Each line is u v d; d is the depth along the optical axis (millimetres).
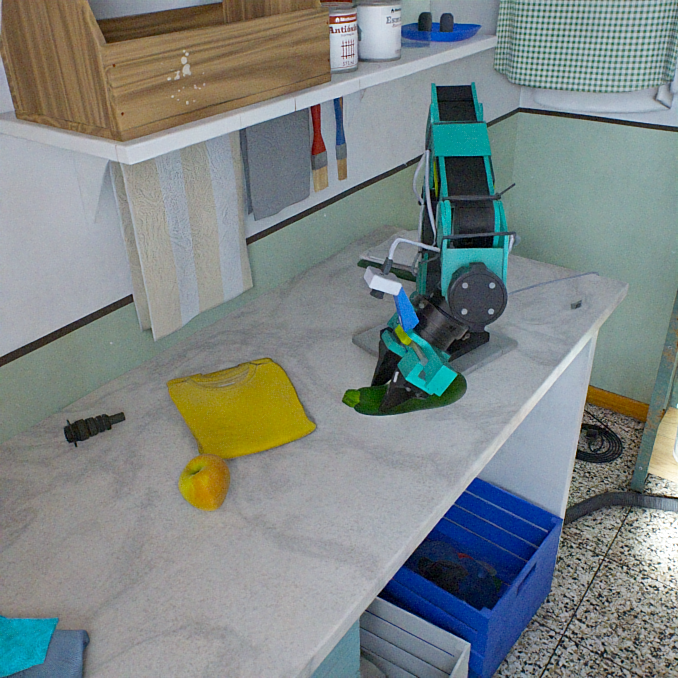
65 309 1114
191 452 1050
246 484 987
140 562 872
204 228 1222
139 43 776
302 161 1379
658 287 2253
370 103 1615
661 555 1963
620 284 1478
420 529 908
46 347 1105
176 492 977
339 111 1490
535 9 1700
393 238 1655
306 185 1414
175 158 1125
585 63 1685
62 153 1033
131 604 818
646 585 1878
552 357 1244
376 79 1116
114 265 1166
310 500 956
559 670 1675
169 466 1025
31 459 1048
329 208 1603
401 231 1685
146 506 956
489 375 1202
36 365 1100
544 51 1725
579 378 1595
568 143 2238
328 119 1509
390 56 1185
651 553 1970
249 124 918
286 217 1489
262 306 1442
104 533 915
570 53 1699
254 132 1259
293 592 826
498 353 1242
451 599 1551
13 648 746
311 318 1392
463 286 749
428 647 1522
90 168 1049
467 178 846
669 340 1921
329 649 785
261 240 1445
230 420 1090
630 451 2343
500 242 791
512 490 1859
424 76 1768
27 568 869
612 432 2425
